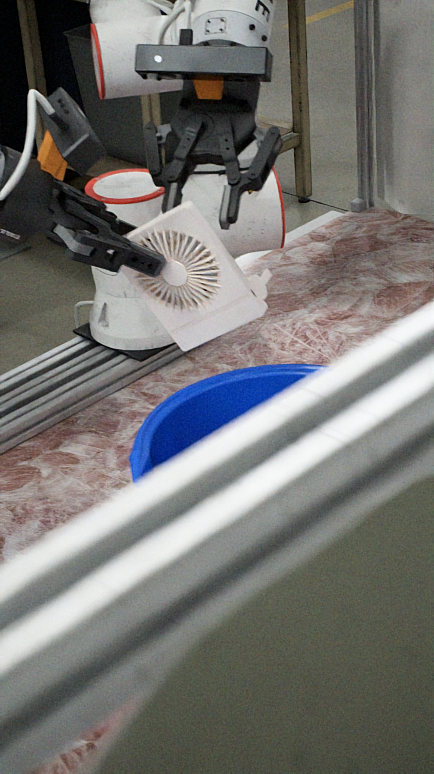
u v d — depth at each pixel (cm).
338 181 474.4
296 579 20.3
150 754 18.3
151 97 395.7
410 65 223.8
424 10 219.0
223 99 135.2
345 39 614.0
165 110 420.1
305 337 201.1
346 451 22.8
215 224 188.2
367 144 233.6
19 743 19.3
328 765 22.7
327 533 23.1
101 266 123.7
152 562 20.4
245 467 23.0
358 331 201.5
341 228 233.0
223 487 22.8
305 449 22.7
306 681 21.4
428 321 26.2
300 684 21.3
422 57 222.7
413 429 24.1
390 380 25.3
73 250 121.3
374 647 22.6
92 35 149.8
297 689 21.2
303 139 449.0
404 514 21.9
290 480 22.1
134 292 191.0
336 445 22.8
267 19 139.1
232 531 21.2
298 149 451.6
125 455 177.4
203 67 129.1
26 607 20.3
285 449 23.6
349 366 25.0
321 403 24.1
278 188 189.2
